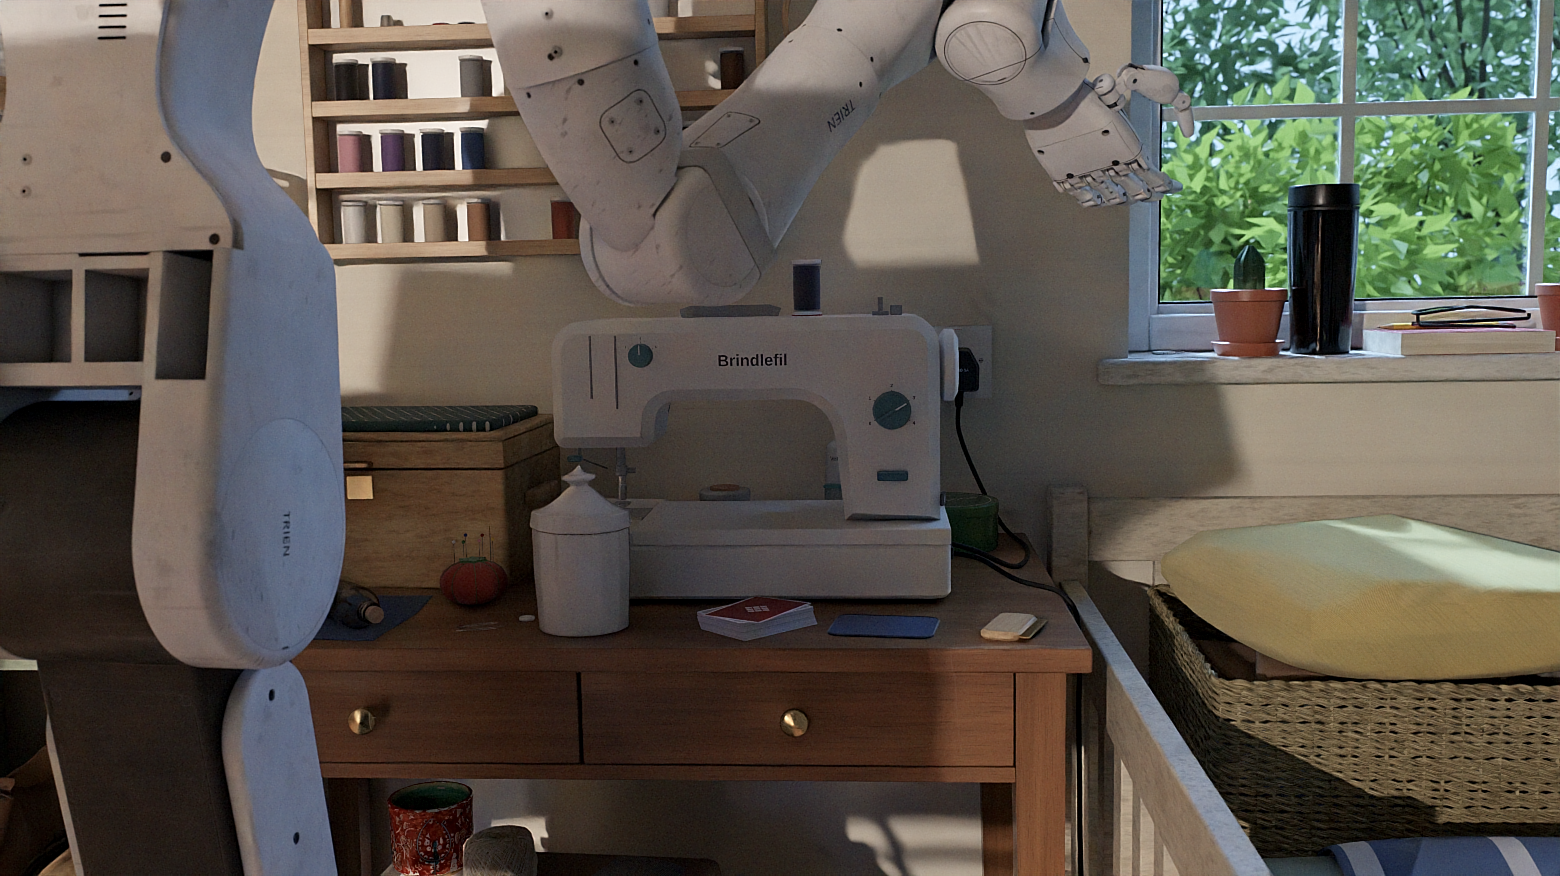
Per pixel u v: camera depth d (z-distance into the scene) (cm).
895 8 99.2
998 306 174.2
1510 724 125.6
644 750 127.0
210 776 84.2
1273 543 142.3
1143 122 182.1
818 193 174.3
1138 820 122.5
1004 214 172.9
